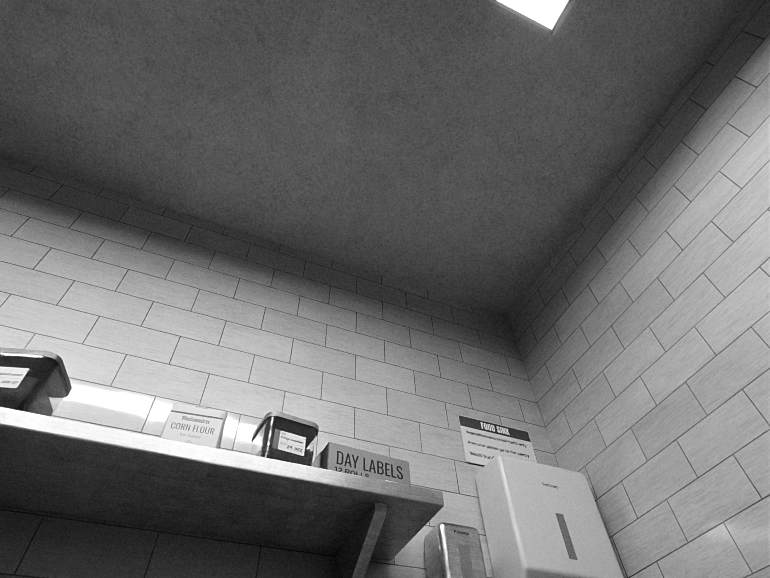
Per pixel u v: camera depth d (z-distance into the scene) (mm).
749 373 1074
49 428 755
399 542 1028
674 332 1284
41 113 1475
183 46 1378
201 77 1431
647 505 1210
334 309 1655
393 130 1554
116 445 777
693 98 1462
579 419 1511
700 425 1144
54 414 1036
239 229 1756
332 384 1408
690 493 1118
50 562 852
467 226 1789
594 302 1602
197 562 942
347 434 1302
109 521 933
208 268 1553
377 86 1468
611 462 1350
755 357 1072
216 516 927
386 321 1721
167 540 949
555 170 1665
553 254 1885
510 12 1360
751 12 1356
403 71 1445
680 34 1414
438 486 1297
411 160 1620
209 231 1691
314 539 1003
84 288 1305
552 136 1589
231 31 1359
